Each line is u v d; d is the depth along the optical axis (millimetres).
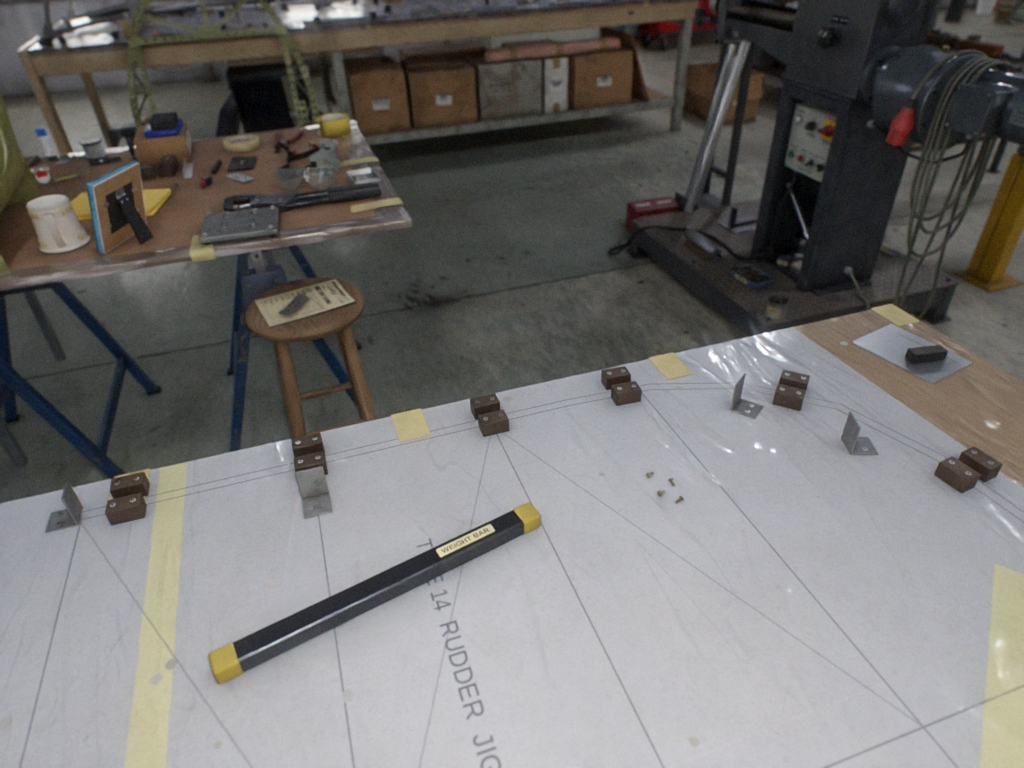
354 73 4071
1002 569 794
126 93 6458
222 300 2994
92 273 1437
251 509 910
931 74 1876
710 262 2792
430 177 4236
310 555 843
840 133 2226
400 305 2907
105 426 2003
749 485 918
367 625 759
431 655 726
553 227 3539
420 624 758
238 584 810
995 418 1016
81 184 1868
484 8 4073
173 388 2456
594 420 1042
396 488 934
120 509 885
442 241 3438
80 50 3528
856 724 653
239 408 1983
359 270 3196
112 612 783
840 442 983
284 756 645
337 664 721
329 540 862
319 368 2532
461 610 771
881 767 620
